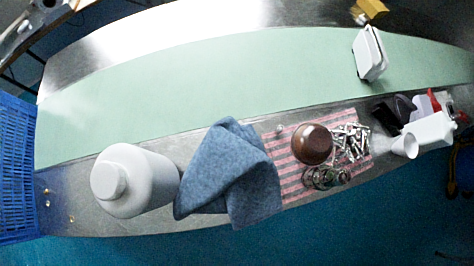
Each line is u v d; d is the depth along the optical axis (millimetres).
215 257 1111
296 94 507
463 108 524
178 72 520
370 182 1207
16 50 571
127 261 1083
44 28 588
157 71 521
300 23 567
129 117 492
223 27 557
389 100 513
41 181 449
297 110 498
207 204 429
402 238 1100
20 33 561
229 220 443
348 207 1173
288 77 517
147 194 279
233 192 411
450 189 1086
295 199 449
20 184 424
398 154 443
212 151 417
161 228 436
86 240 1098
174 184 404
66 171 459
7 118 376
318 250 1115
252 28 557
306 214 1169
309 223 1156
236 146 411
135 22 572
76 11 624
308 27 561
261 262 1104
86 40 565
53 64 549
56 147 473
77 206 438
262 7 581
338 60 535
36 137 479
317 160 339
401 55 557
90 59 542
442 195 1159
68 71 536
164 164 375
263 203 428
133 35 558
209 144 423
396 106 496
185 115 493
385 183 1203
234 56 530
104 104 501
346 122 490
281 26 560
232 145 410
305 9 585
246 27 558
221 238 1139
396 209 1157
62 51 561
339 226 1147
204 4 584
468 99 540
